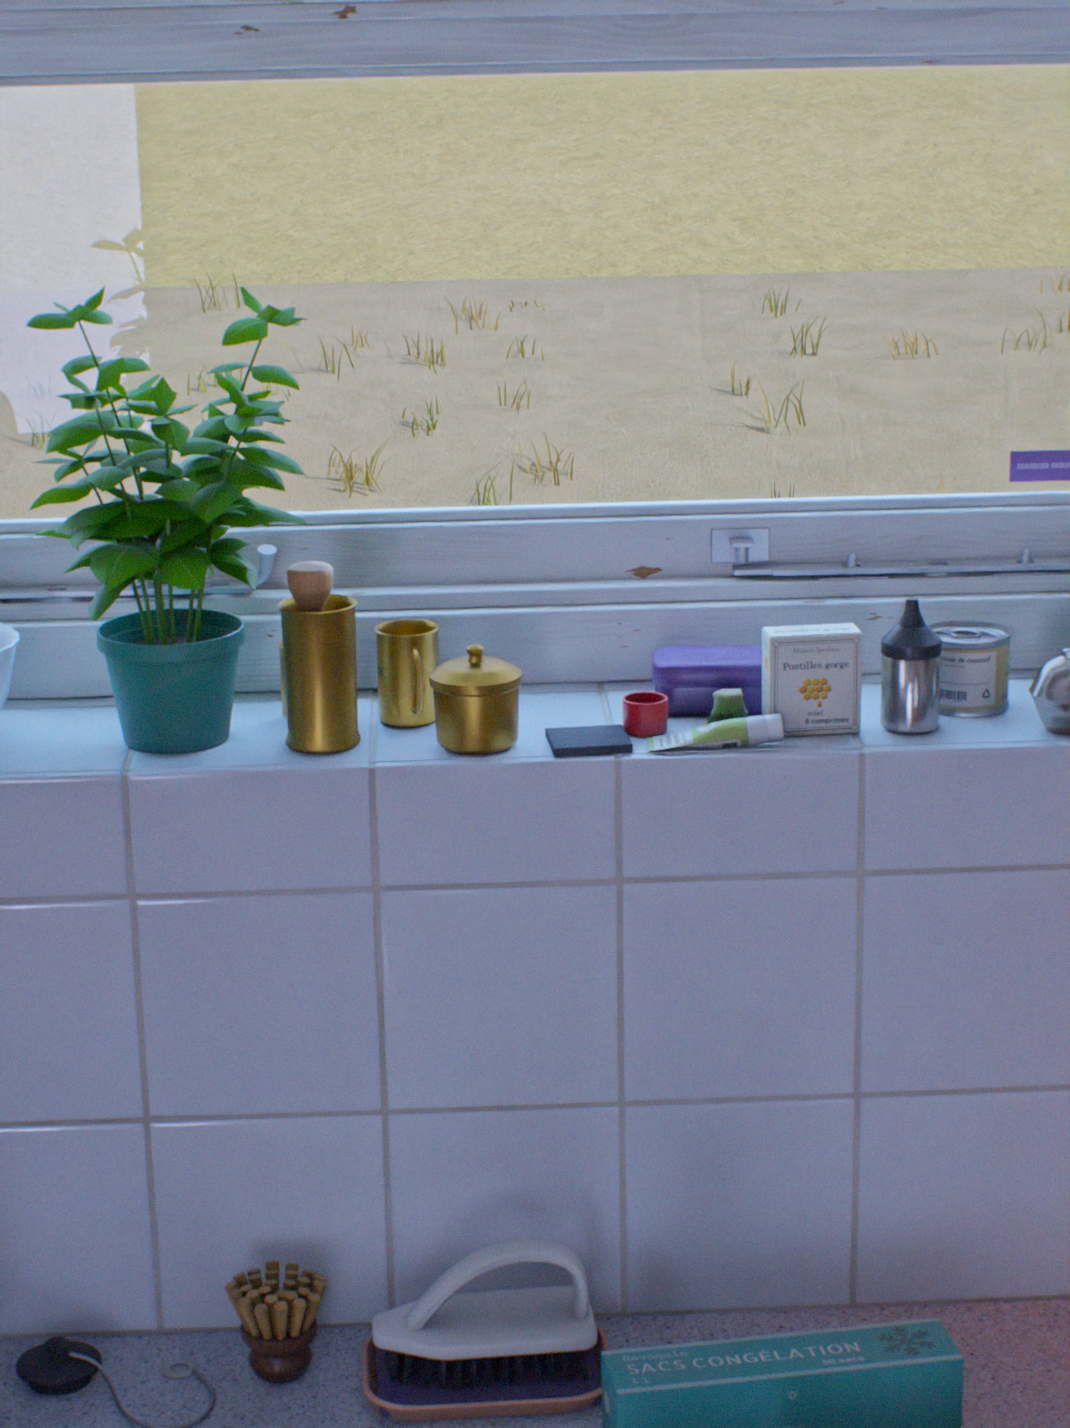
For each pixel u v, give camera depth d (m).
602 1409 1.722
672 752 1.760
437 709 1.763
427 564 1.922
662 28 1.824
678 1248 1.848
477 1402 1.731
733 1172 1.834
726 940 1.787
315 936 1.774
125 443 1.748
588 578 1.930
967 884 1.783
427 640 1.806
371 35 1.817
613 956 1.787
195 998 1.782
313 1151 1.816
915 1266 1.859
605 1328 1.845
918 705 1.780
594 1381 1.755
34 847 1.749
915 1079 1.820
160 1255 1.833
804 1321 1.849
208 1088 1.801
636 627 1.901
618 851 1.768
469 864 1.765
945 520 1.929
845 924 1.788
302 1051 1.796
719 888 1.777
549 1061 1.806
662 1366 1.695
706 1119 1.822
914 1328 1.732
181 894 1.764
